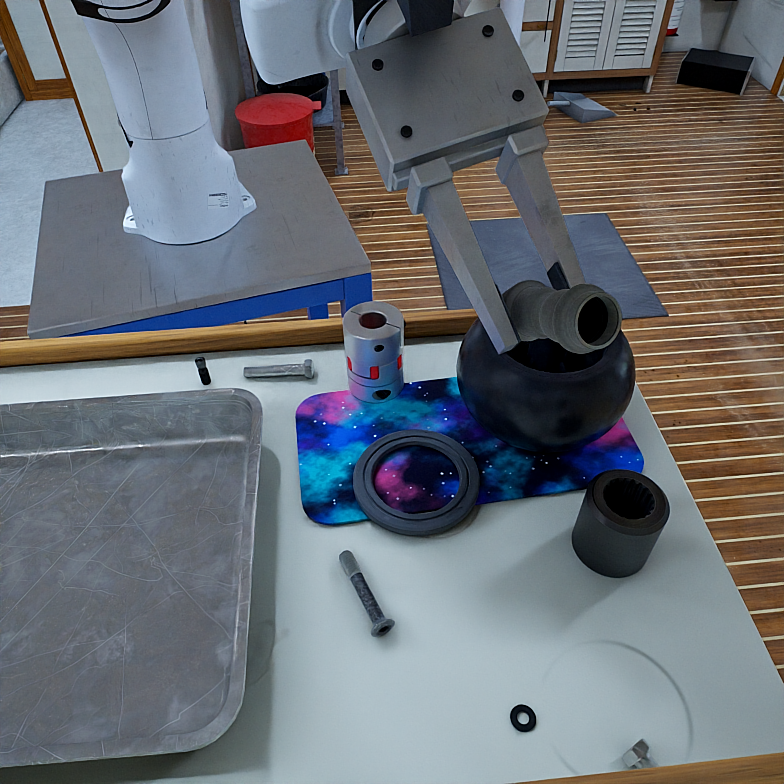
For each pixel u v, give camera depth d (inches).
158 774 13.03
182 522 17.20
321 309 51.79
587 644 14.75
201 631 15.09
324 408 19.87
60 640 14.98
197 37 78.75
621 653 14.59
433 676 14.32
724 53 128.71
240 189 37.94
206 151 32.81
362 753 13.25
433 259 87.35
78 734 13.54
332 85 94.82
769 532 56.99
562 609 15.35
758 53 128.78
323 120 99.55
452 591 15.73
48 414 18.26
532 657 14.57
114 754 11.87
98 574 16.17
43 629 15.18
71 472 18.44
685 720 13.56
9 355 21.26
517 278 83.83
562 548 16.49
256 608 15.51
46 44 122.61
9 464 18.68
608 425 17.11
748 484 60.66
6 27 119.70
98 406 18.24
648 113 119.30
